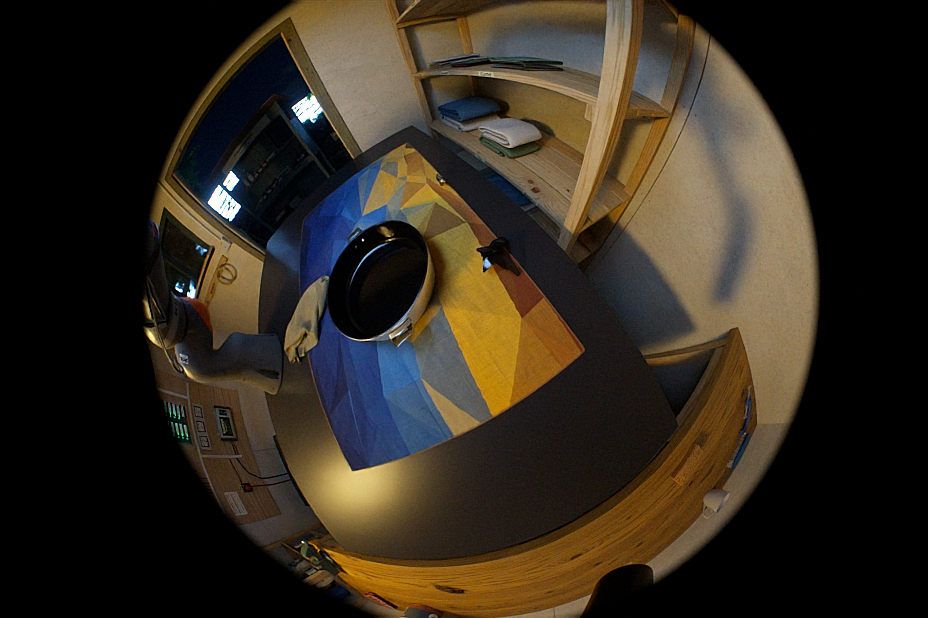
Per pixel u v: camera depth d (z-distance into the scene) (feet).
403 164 2.143
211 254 1.316
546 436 0.951
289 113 3.150
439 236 1.577
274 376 1.216
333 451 0.988
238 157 2.070
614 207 1.692
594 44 0.661
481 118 2.483
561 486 0.779
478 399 1.097
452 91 2.695
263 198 4.591
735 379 0.626
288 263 1.898
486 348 1.208
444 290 1.389
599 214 1.677
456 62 1.289
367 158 2.493
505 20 0.926
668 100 0.562
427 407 1.108
